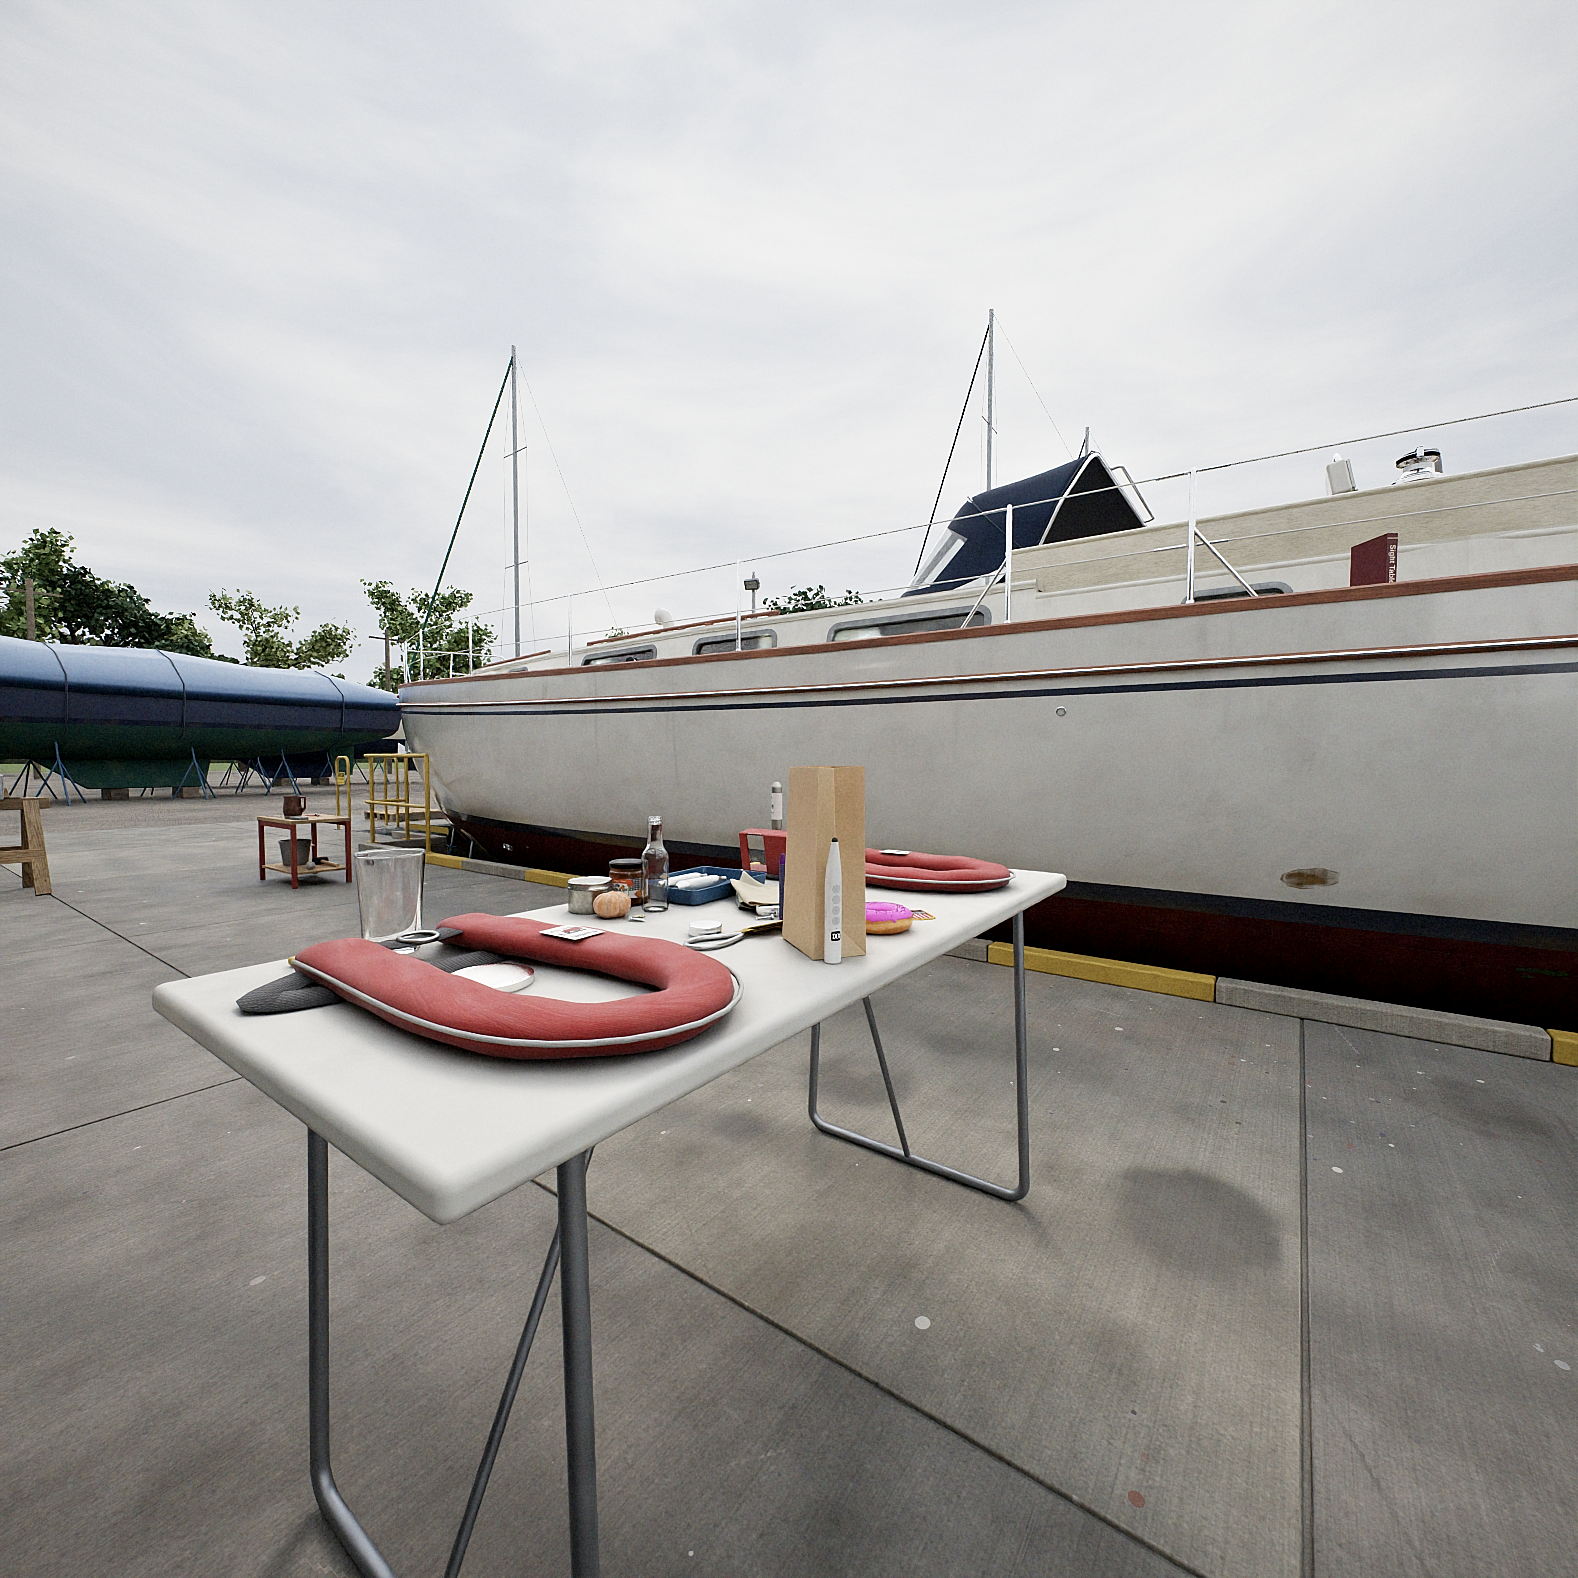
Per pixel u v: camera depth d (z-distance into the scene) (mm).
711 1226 1518
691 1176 1699
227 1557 888
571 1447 604
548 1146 510
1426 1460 1015
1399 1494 968
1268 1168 1739
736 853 4524
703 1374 1154
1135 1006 2874
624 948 849
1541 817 2343
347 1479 984
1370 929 2714
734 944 1019
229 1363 1172
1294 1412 1090
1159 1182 1680
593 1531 610
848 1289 1339
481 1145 491
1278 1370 1164
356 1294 1323
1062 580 3933
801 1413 1086
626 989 820
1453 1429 1063
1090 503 5081
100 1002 2886
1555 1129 1927
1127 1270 1391
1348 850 2646
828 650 3833
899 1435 1051
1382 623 2517
